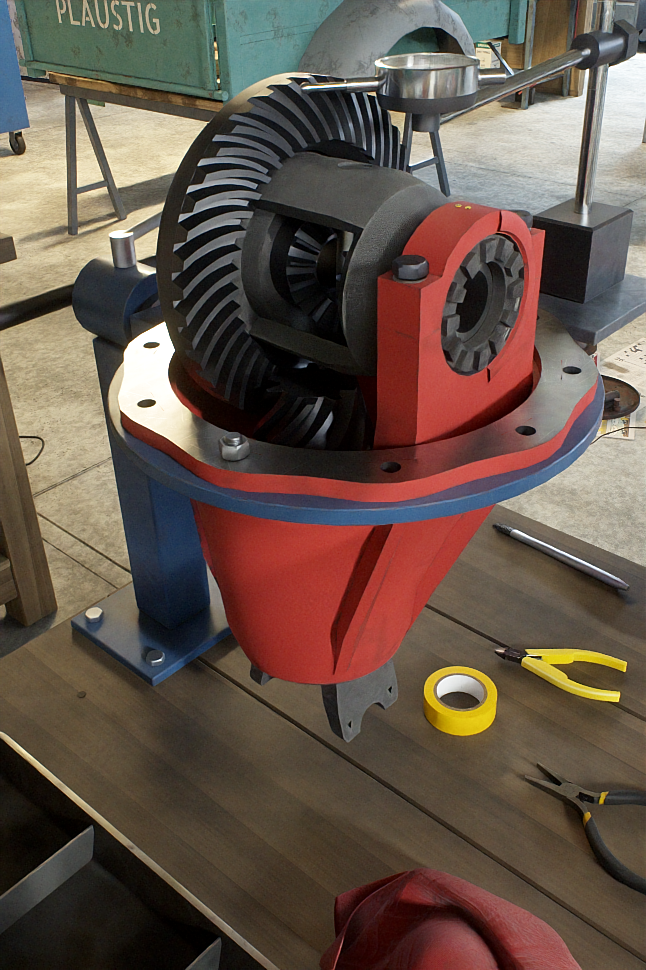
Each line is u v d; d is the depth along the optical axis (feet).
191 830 2.298
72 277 13.749
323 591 1.866
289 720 2.594
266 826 2.301
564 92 23.267
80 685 2.720
